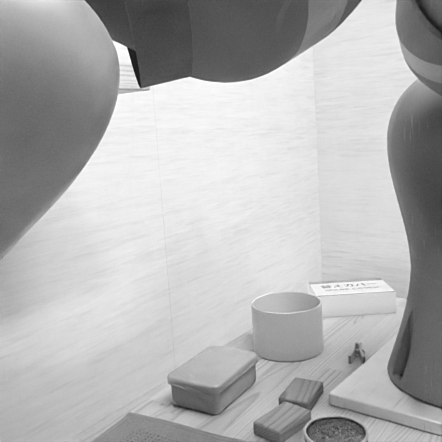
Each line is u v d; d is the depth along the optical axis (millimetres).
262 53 314
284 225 1212
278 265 1196
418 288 780
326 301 1142
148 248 869
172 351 923
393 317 1123
